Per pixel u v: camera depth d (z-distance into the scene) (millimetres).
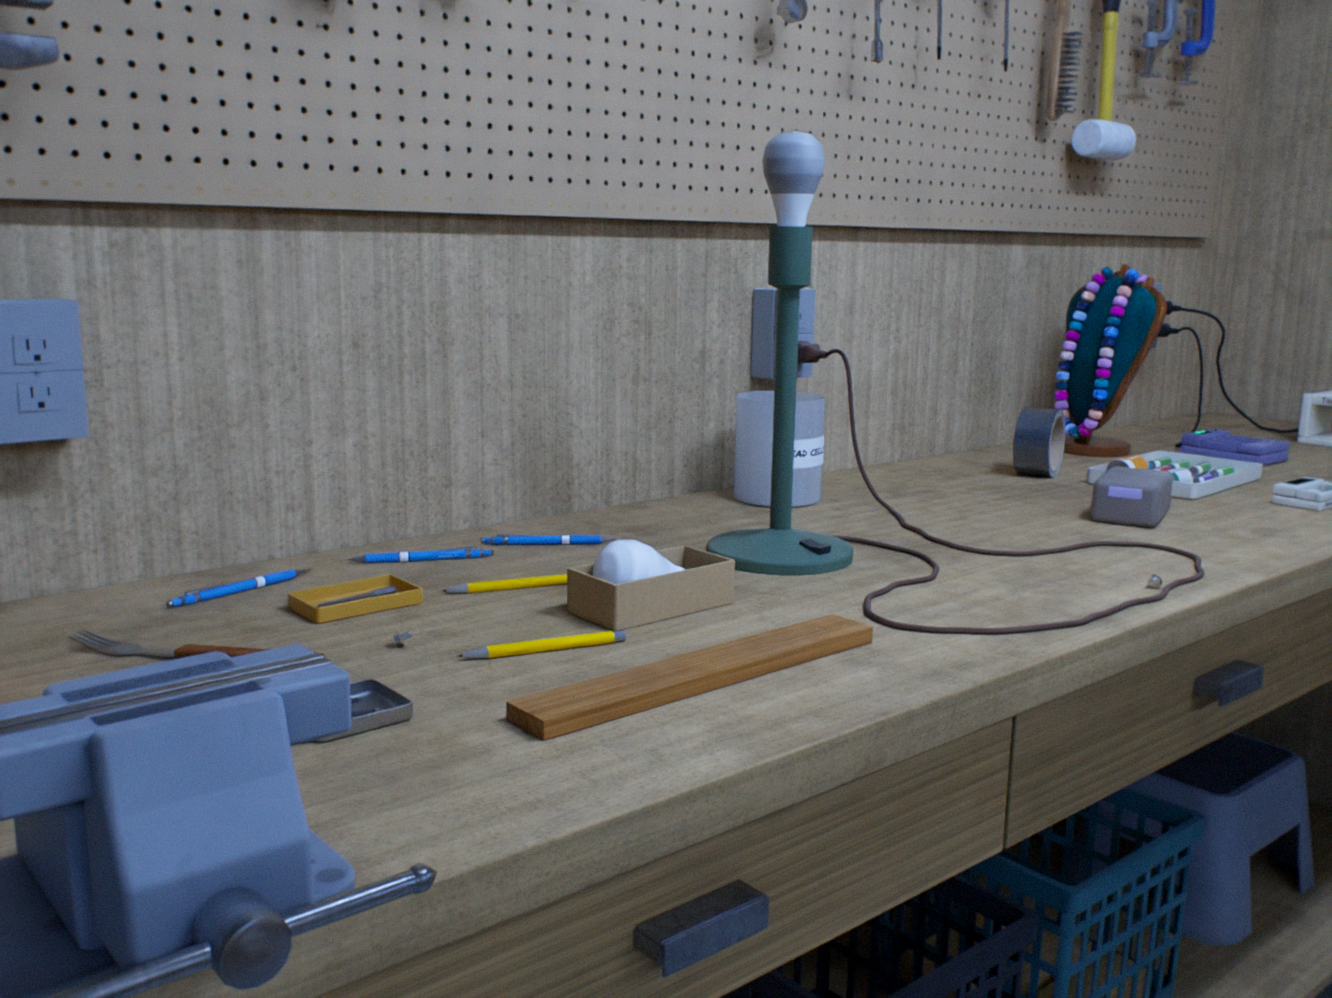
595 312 1415
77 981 496
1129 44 2002
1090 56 1936
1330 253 2274
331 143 1155
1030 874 1495
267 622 1003
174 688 511
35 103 988
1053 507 1501
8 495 1043
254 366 1164
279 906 495
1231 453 1830
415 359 1274
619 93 1359
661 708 830
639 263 1445
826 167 1591
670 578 1021
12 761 448
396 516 1290
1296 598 1244
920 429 1846
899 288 1760
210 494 1157
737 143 1484
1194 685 1216
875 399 1766
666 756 753
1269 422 2290
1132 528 1393
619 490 1482
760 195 1523
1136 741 1158
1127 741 1146
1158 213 2149
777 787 762
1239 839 1850
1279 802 1935
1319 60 2249
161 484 1125
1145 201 2115
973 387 1916
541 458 1399
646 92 1383
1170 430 2167
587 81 1329
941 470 1740
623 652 943
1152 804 1706
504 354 1344
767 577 1163
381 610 1035
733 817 740
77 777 464
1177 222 2197
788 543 1209
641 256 1445
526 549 1255
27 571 1063
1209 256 2339
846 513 1449
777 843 837
